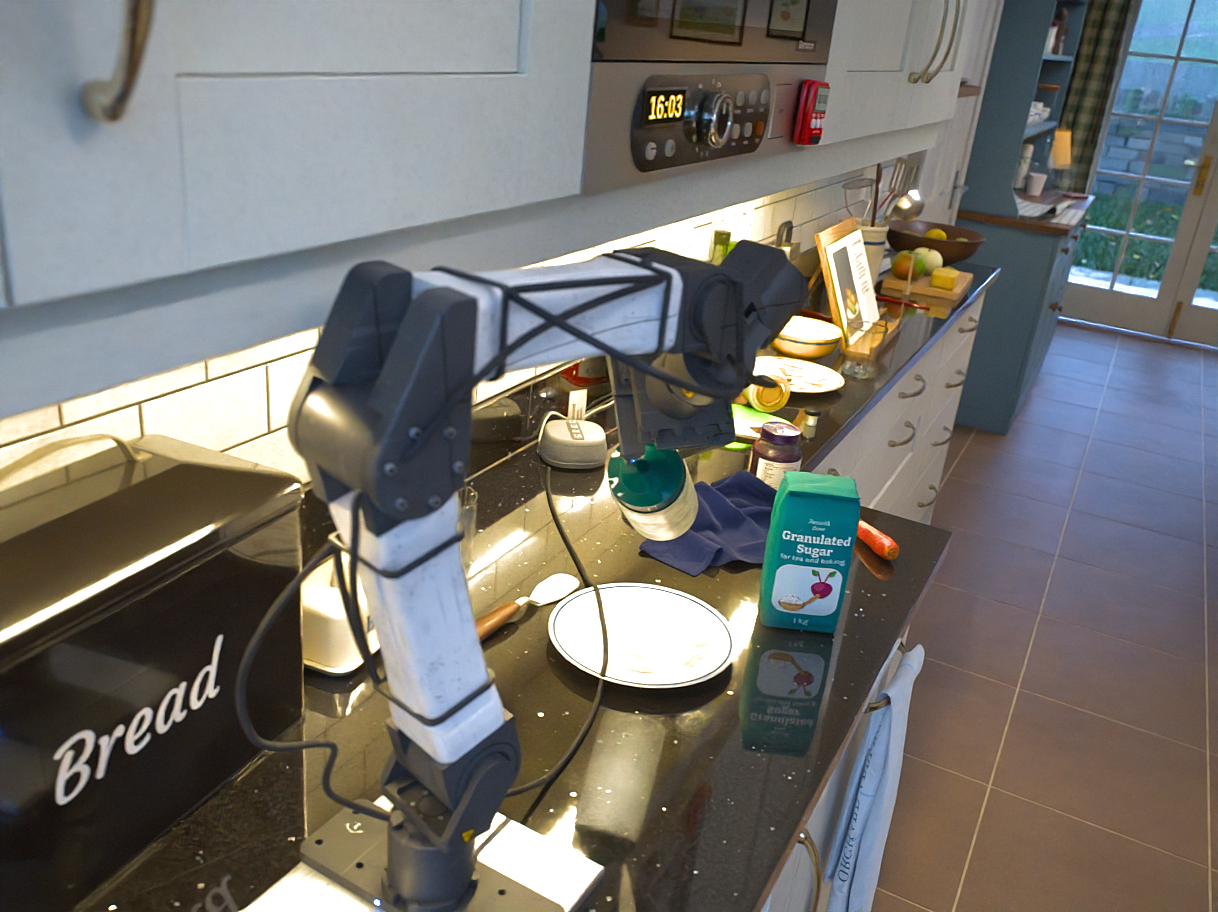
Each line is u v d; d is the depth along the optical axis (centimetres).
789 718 102.4
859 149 159.7
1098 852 221.2
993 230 430.6
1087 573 340.4
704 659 108.2
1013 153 419.3
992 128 420.0
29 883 69.4
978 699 268.8
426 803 74.4
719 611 119.7
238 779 87.5
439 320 54.2
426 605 63.7
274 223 54.2
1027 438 453.7
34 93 41.2
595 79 79.4
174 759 79.9
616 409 88.2
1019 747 251.9
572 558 127.8
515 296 58.1
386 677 71.3
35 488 74.4
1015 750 250.6
